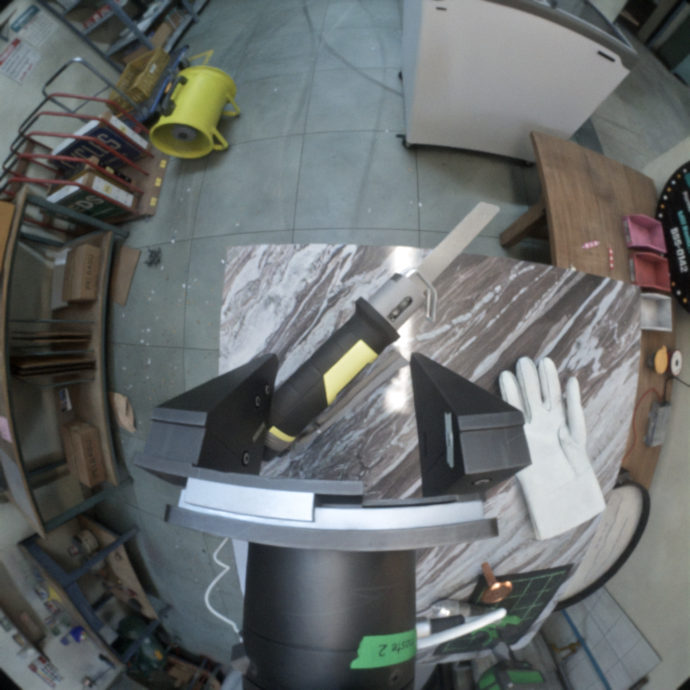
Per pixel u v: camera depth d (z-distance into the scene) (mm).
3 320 563
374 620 54
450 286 350
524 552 341
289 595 58
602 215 635
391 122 1184
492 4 302
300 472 373
